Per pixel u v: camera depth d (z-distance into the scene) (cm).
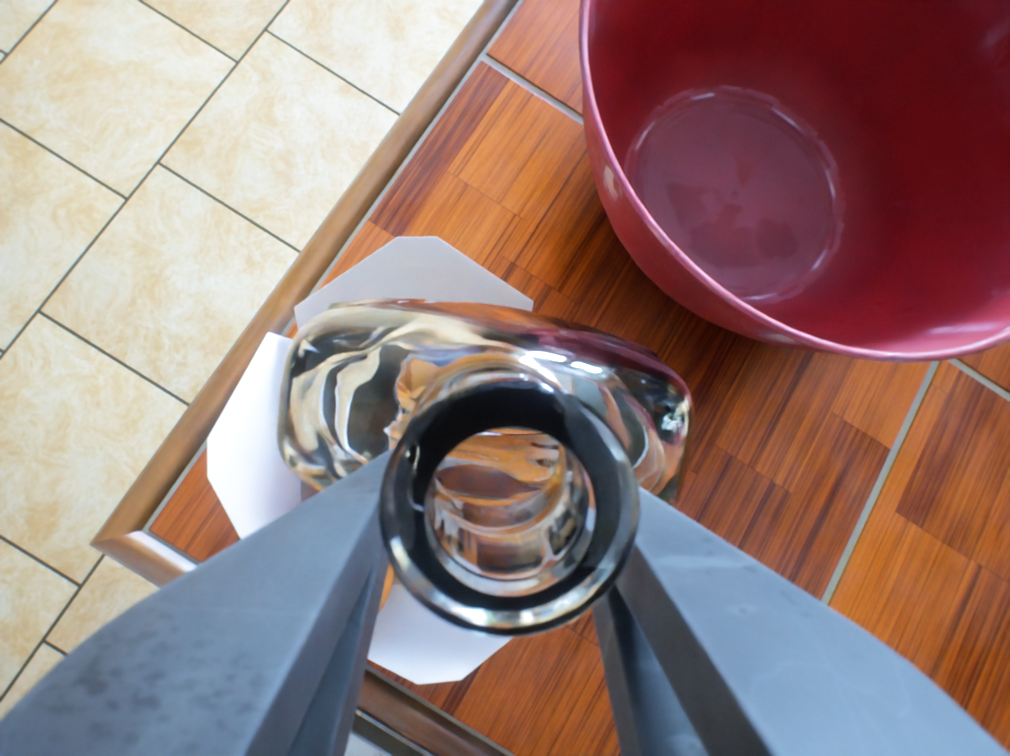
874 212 49.8
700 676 7.5
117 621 7.1
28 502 123.6
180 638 7.0
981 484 49.9
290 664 6.8
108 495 125.6
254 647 7.0
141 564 41.8
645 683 10.0
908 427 50.0
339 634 8.8
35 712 5.9
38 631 120.4
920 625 47.5
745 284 49.3
